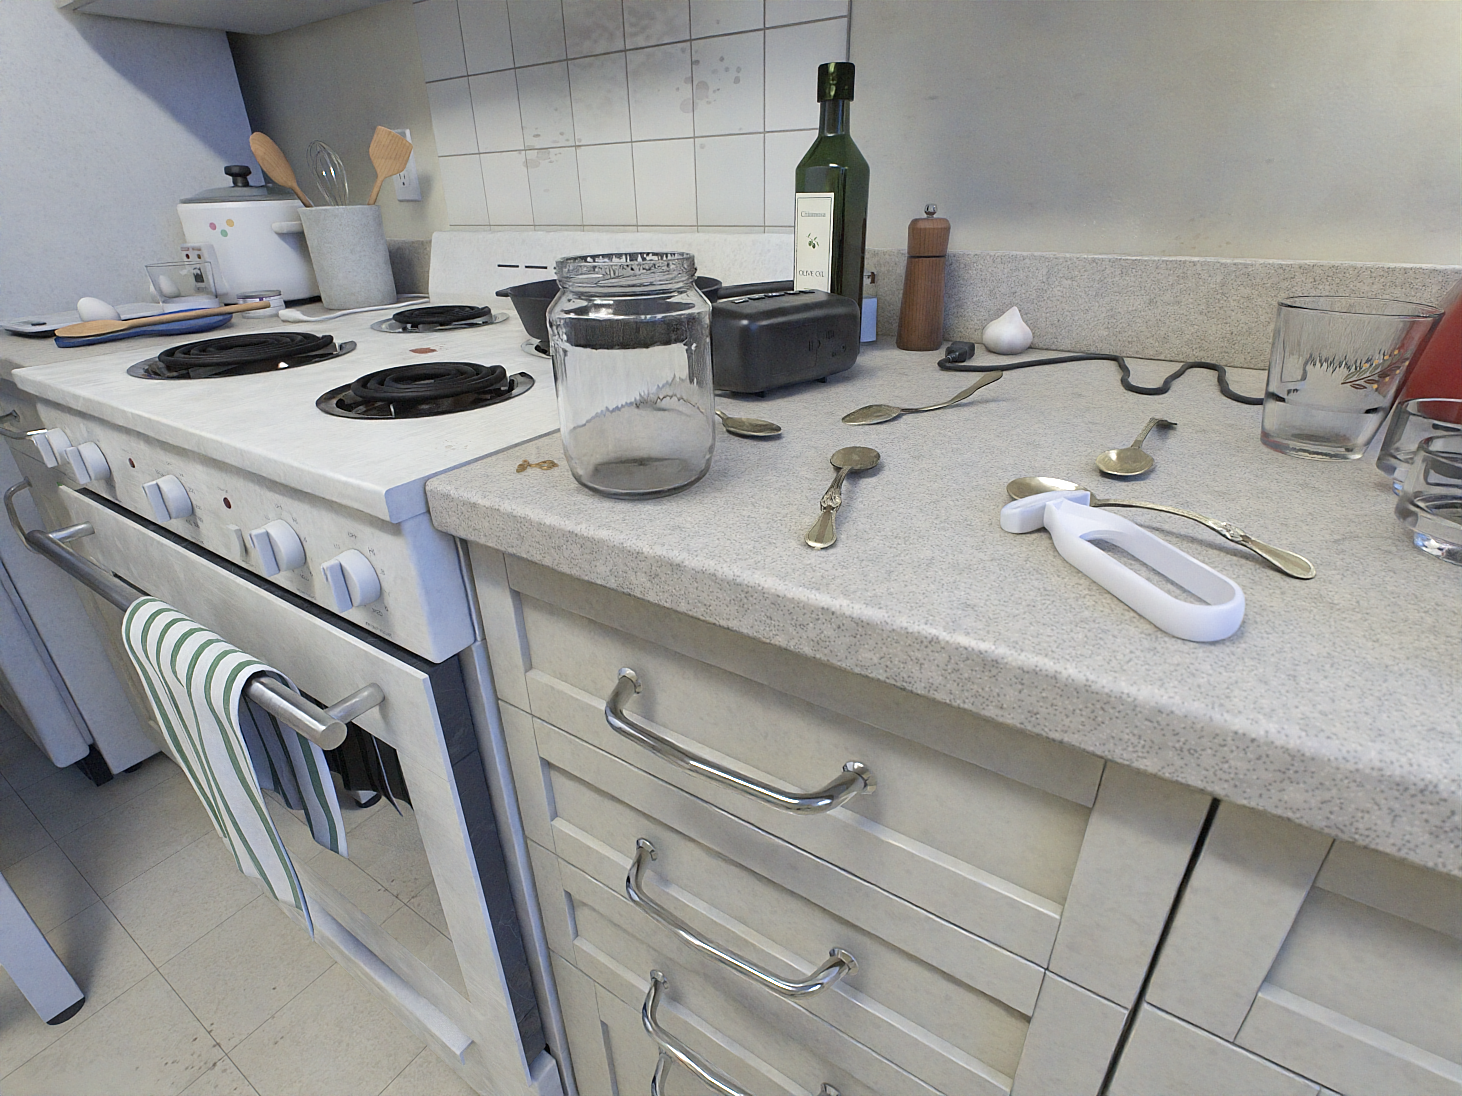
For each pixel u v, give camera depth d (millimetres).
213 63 1345
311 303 1320
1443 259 615
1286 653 282
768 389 633
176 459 669
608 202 1068
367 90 1270
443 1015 842
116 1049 1023
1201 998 323
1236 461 475
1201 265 695
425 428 584
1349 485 434
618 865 572
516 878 675
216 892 1260
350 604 532
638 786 513
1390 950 277
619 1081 767
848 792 375
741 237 930
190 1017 1064
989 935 380
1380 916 274
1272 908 289
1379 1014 288
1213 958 312
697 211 994
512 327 1020
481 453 524
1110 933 337
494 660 558
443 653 533
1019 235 791
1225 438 518
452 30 1108
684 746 466
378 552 514
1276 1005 304
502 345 899
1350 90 608
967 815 368
